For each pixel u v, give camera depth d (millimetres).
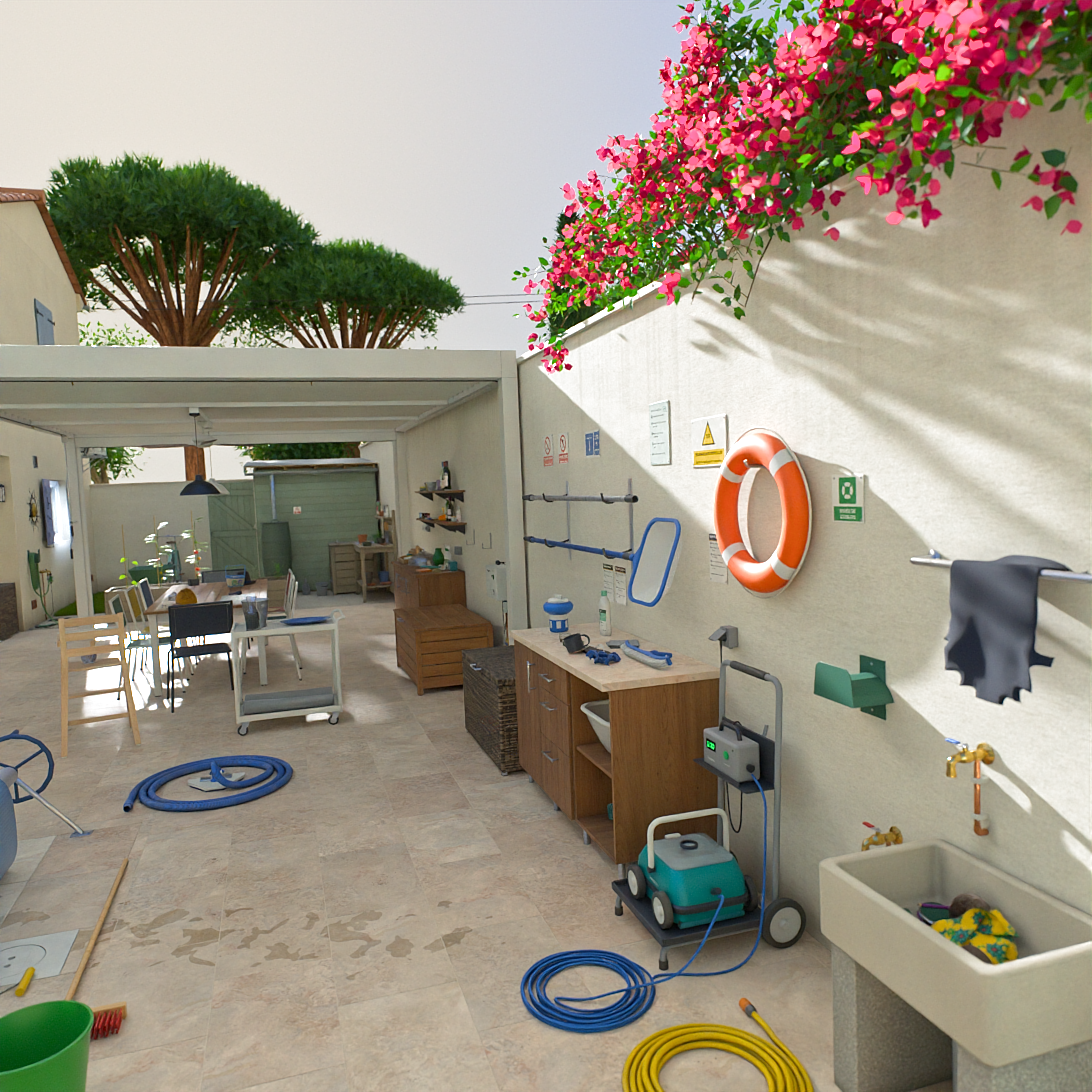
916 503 2491
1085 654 1999
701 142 2642
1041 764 2135
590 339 4885
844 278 2737
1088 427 1957
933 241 2369
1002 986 1786
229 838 4238
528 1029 2662
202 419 8073
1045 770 2124
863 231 2639
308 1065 2539
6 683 8144
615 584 4747
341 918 3399
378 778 5026
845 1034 2311
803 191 2408
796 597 3095
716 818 3683
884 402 2594
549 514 5808
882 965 2102
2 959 3206
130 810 4678
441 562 9210
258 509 14353
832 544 2876
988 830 2310
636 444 4361
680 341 3834
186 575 16635
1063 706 2064
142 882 3794
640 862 3269
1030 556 2116
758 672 3145
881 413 2609
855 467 2740
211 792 4908
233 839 4224
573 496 4907
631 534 4476
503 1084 2425
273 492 14174
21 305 12289
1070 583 2025
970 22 1650
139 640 7646
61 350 5347
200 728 6274
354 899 3552
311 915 3434
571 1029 2641
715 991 2821
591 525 5050
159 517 16428
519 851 3950
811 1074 2417
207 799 4797
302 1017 2771
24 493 11825
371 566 14187
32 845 4258
